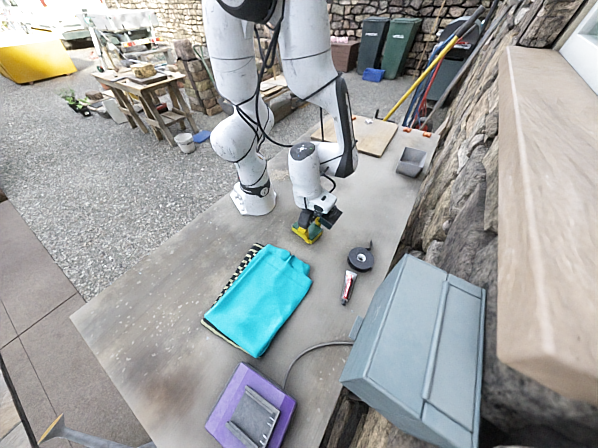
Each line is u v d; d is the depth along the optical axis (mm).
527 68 627
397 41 4094
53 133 3122
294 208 871
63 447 954
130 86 2223
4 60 4314
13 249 1707
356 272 673
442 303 279
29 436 993
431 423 205
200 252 733
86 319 589
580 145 328
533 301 176
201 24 7095
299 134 2943
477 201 528
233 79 484
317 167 530
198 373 502
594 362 141
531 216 232
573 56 664
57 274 1548
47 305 1395
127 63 2725
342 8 4720
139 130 3111
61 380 1122
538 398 182
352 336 400
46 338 1261
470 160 710
